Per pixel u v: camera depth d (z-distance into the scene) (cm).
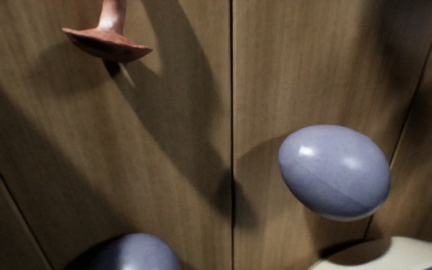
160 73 17.3
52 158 18.4
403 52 20.8
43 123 17.1
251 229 26.8
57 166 18.7
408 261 23.9
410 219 33.0
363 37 19.3
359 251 27.7
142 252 19.9
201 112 19.3
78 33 12.1
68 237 22.0
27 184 18.9
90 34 12.1
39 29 14.6
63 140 17.9
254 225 26.6
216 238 26.2
